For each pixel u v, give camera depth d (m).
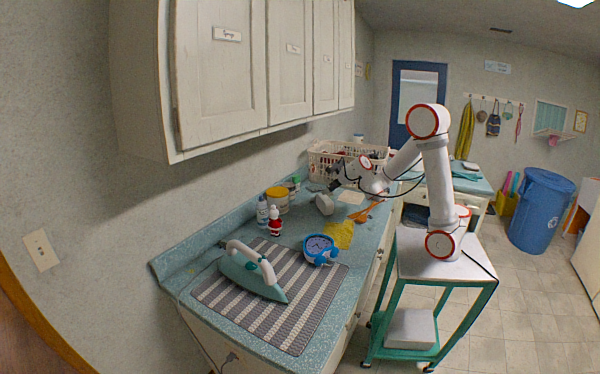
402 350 0.979
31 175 0.329
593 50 1.038
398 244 0.945
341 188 1.461
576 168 1.923
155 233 0.692
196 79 0.408
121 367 0.523
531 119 2.216
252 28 0.510
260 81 0.579
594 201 1.249
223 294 0.669
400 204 1.745
